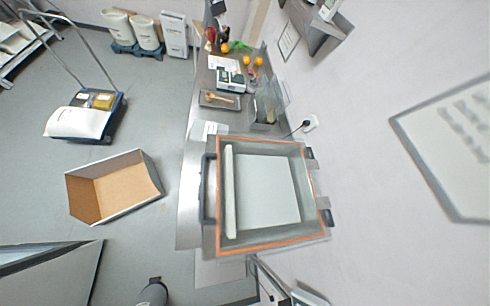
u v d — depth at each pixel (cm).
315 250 56.1
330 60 53.4
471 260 20.7
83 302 74.9
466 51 22.3
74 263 70.3
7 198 89.7
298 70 74.1
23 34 132.7
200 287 96.2
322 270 51.6
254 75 107.6
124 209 110.4
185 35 184.4
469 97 21.8
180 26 170.8
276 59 100.0
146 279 95.3
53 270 58.9
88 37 183.0
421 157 27.6
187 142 65.6
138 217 111.4
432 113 26.4
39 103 125.4
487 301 18.7
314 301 44.3
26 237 84.7
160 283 95.2
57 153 112.6
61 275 62.6
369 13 38.8
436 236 25.0
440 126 25.3
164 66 199.1
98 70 163.2
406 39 30.7
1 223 83.3
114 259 94.9
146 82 176.3
